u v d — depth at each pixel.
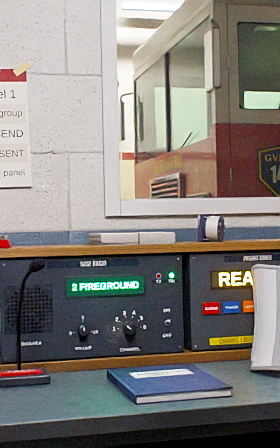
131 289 1.916
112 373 1.734
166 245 1.932
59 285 1.876
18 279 1.853
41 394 1.624
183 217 2.201
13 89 2.087
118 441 1.474
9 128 2.083
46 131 2.110
